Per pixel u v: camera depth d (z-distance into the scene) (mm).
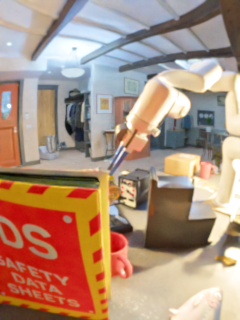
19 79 3462
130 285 312
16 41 2101
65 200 147
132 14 1682
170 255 412
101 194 200
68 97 5521
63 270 175
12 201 155
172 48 2831
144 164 4381
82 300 197
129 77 4880
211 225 405
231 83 475
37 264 180
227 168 609
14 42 2119
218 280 275
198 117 6917
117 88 4670
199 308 205
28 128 3990
